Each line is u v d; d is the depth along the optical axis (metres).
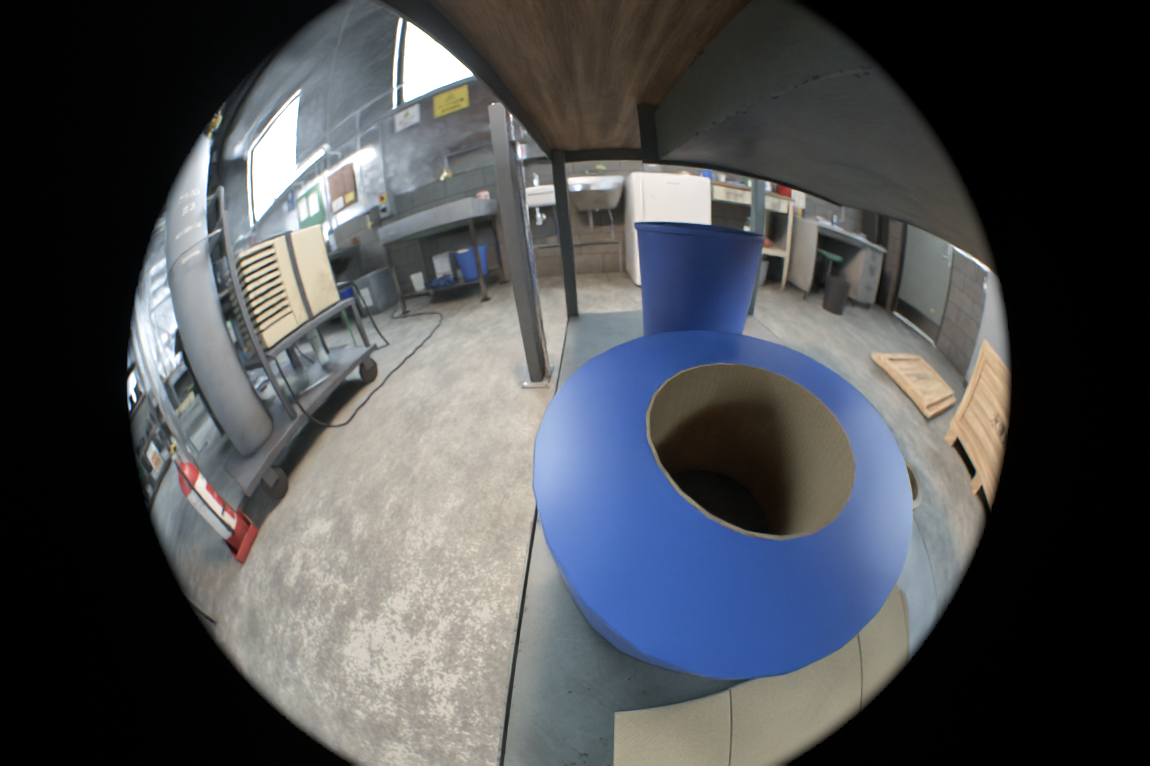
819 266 2.073
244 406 0.477
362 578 0.404
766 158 0.224
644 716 0.104
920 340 1.034
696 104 0.173
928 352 0.856
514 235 0.729
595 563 0.129
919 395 0.510
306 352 1.848
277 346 0.622
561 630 0.218
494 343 1.374
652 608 0.102
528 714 0.123
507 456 0.744
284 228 1.998
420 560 0.475
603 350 0.733
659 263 0.482
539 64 0.173
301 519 0.501
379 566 0.443
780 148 0.168
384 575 0.426
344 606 0.325
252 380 0.996
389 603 0.369
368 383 1.175
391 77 1.127
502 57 0.145
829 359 0.970
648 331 0.614
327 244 2.256
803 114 0.075
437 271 2.249
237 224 1.637
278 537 0.415
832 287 1.394
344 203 1.974
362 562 0.441
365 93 1.171
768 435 0.286
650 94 0.259
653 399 0.244
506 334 1.454
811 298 1.779
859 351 0.999
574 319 0.937
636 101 0.293
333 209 1.990
